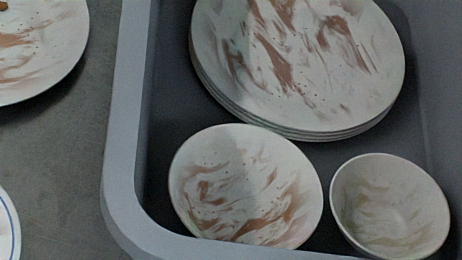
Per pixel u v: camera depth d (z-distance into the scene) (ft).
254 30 3.379
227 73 3.200
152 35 2.903
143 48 2.543
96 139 3.060
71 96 3.141
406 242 3.003
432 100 3.369
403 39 3.616
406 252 2.946
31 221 2.835
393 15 3.684
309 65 3.334
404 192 3.050
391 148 3.283
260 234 2.922
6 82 3.079
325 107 3.219
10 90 3.043
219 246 2.229
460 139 3.113
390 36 3.443
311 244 2.982
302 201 2.903
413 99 3.442
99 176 2.979
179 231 2.910
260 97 3.177
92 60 3.251
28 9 3.304
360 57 3.406
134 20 2.597
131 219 2.223
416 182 3.028
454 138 3.154
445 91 3.289
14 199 2.868
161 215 2.930
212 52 3.235
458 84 3.209
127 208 2.239
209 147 2.937
